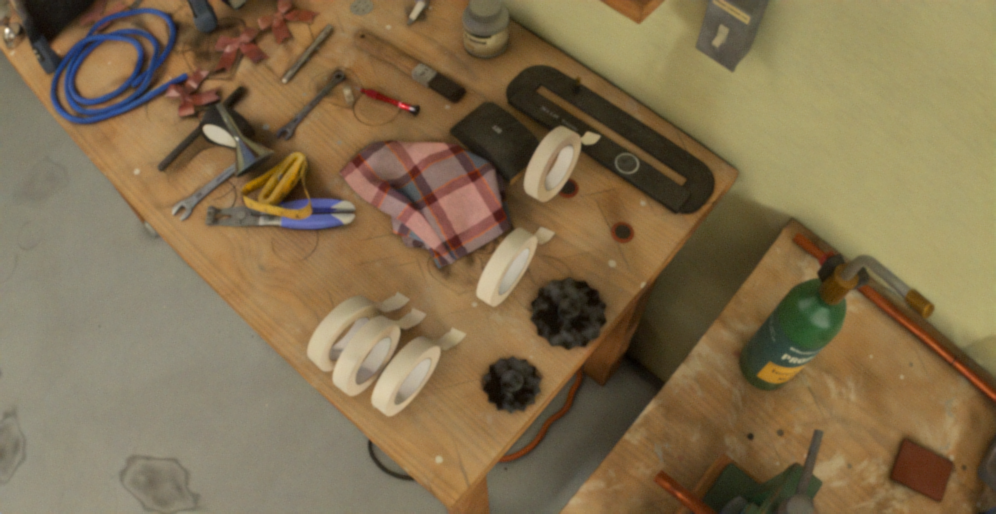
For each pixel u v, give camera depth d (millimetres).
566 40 1194
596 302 1032
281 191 1070
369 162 1114
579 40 1171
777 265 1086
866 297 1067
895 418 992
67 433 1840
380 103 1169
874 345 1036
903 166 889
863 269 783
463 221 1068
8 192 2146
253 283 1045
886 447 976
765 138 1042
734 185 1169
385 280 1049
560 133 1028
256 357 1942
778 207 1131
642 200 1103
